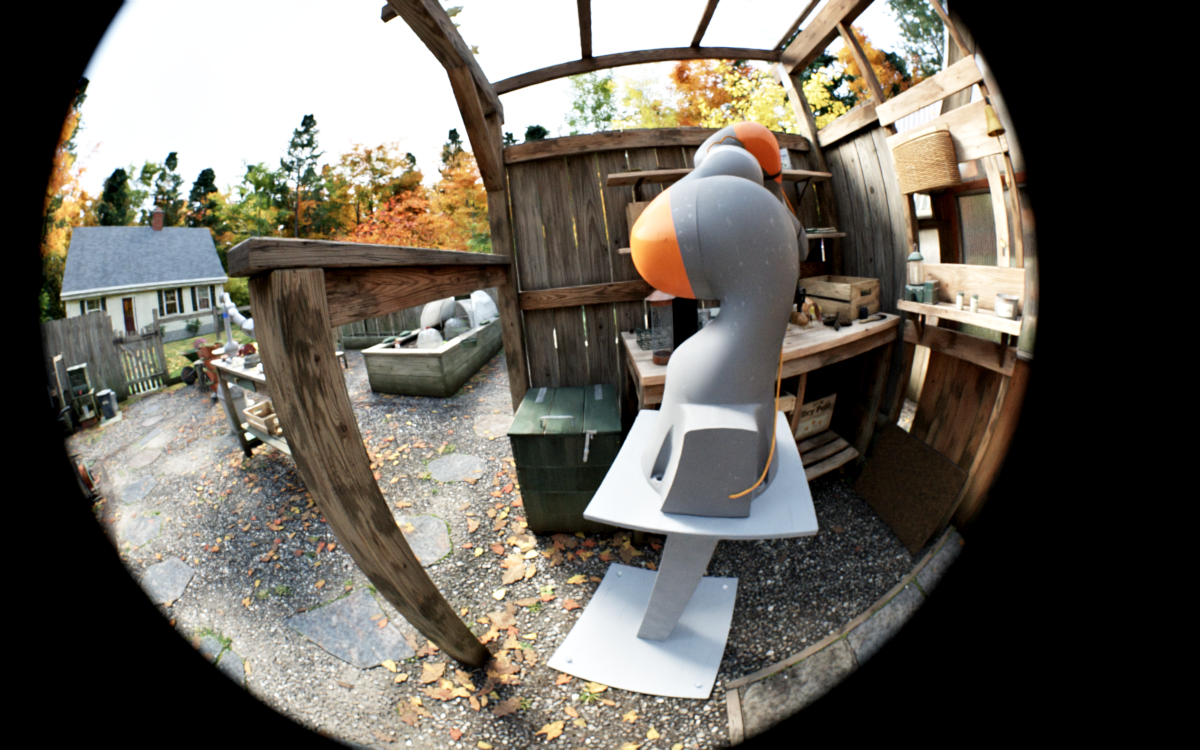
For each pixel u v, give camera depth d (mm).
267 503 866
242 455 1213
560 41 1101
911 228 455
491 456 1696
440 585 682
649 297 830
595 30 1022
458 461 1631
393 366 2810
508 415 2289
